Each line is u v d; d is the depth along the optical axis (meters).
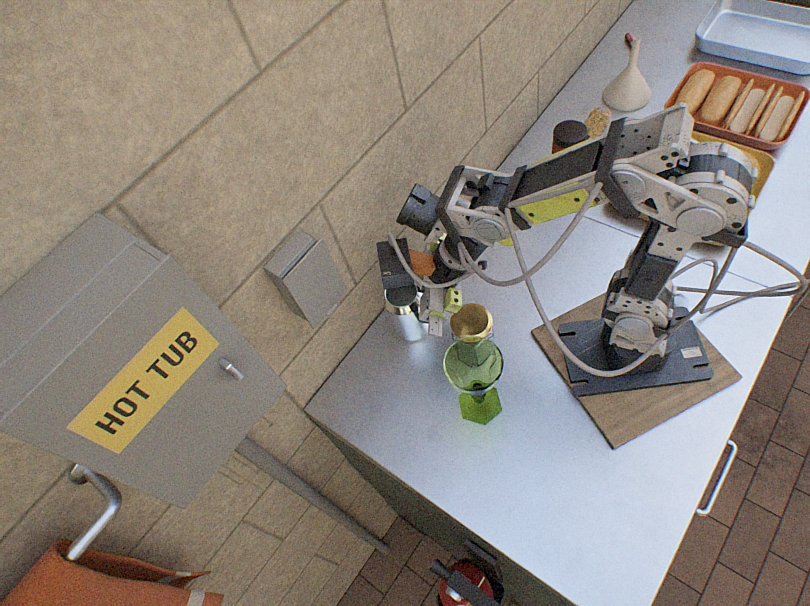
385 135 0.802
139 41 0.464
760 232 0.964
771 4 1.234
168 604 0.705
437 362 0.941
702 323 0.893
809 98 1.070
